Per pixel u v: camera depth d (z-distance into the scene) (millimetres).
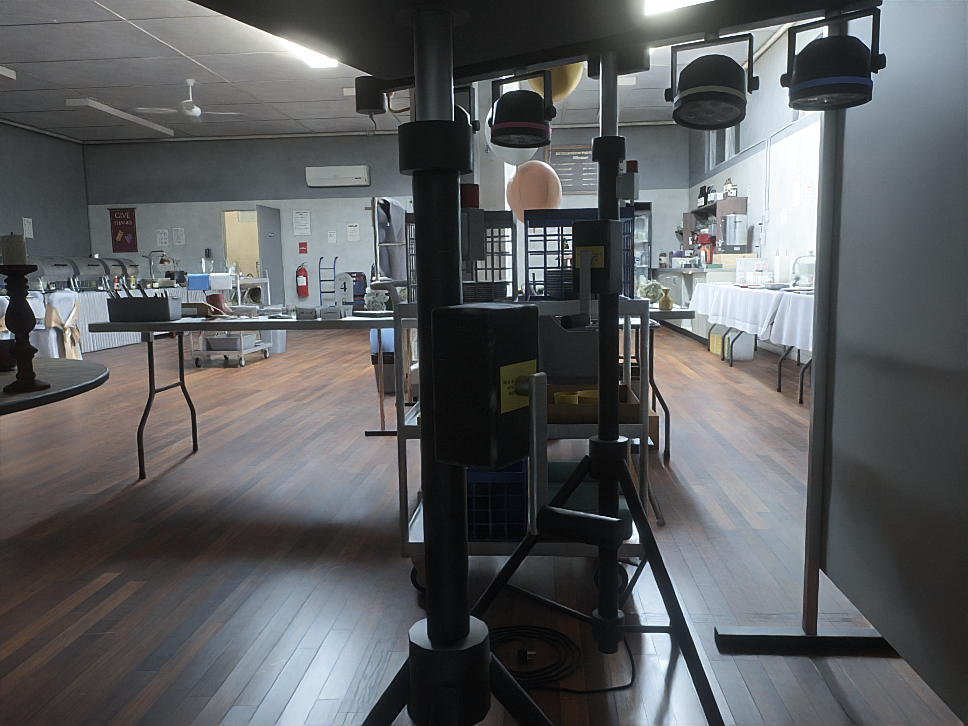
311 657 1899
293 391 6139
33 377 1410
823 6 1236
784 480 3359
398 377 2146
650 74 9465
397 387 2151
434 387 672
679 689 1723
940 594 1311
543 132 1559
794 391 5667
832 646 1894
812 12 1255
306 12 658
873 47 1202
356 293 12678
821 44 1220
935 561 1327
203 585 2351
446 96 672
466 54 798
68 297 7285
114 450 4191
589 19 693
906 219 1419
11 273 1368
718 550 2554
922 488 1370
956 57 1244
